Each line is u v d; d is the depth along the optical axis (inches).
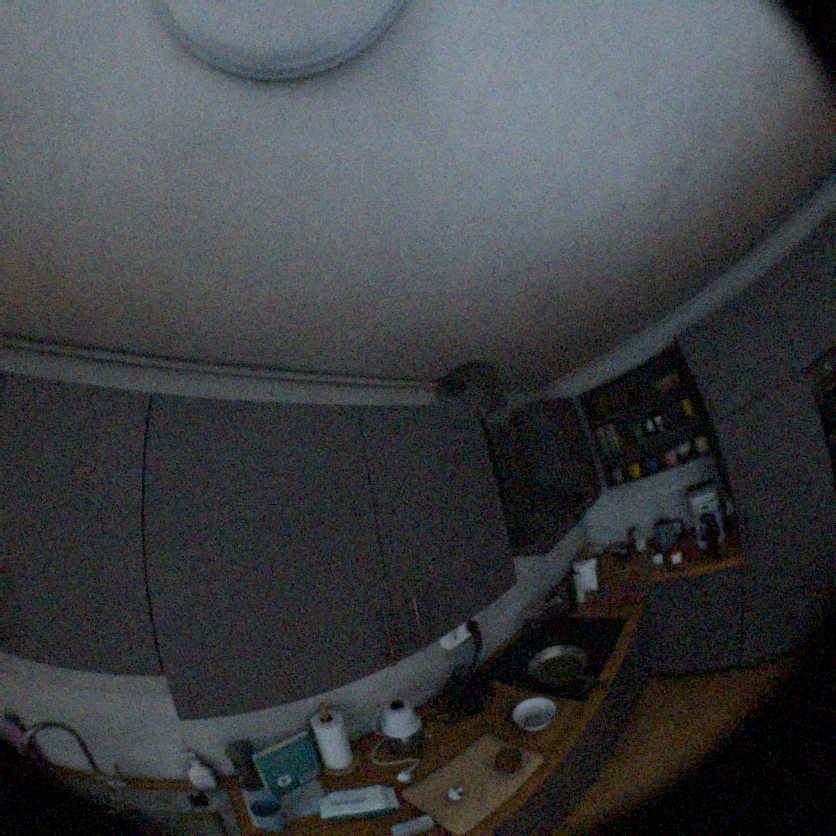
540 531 30.00
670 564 29.45
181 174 14.41
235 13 6.08
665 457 44.00
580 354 65.72
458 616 22.47
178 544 15.71
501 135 15.49
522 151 16.60
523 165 17.72
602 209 21.76
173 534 15.92
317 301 29.67
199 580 14.97
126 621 10.04
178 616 12.46
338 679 14.34
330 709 18.28
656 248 27.83
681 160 14.72
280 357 39.18
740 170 12.83
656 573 30.06
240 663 12.29
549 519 32.87
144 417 19.13
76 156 10.03
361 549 22.83
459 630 22.61
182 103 10.50
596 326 49.96
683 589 22.92
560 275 31.73
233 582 16.19
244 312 28.93
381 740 15.37
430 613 21.60
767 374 19.62
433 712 19.90
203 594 14.48
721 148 11.61
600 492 52.81
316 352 39.63
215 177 15.43
